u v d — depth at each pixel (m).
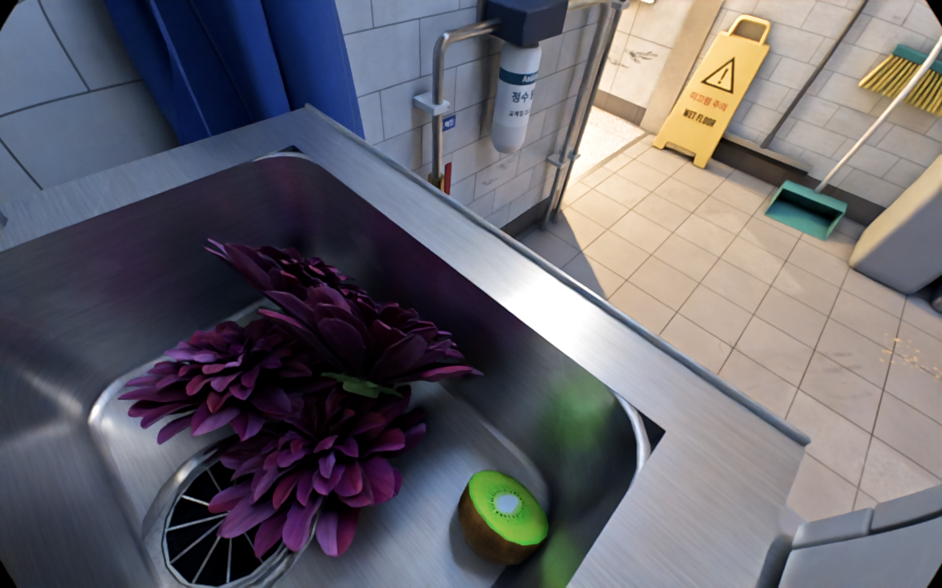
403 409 0.276
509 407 0.272
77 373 0.277
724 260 1.535
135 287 0.279
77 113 0.441
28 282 0.232
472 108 0.926
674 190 1.826
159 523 0.247
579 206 1.690
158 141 0.513
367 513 0.260
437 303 0.270
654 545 0.147
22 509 0.176
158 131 0.507
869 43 1.465
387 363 0.212
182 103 0.503
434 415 0.307
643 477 0.163
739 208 1.772
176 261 0.290
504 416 0.285
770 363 1.234
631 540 0.148
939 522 0.182
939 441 1.101
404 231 0.252
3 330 0.231
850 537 0.232
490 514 0.224
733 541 0.150
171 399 0.249
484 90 0.919
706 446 0.173
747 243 1.613
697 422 0.180
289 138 0.311
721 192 1.846
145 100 0.479
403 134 0.818
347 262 0.351
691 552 0.146
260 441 0.269
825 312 1.394
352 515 0.214
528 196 1.420
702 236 1.621
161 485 0.261
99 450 0.271
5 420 0.208
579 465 0.231
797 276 1.506
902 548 0.193
